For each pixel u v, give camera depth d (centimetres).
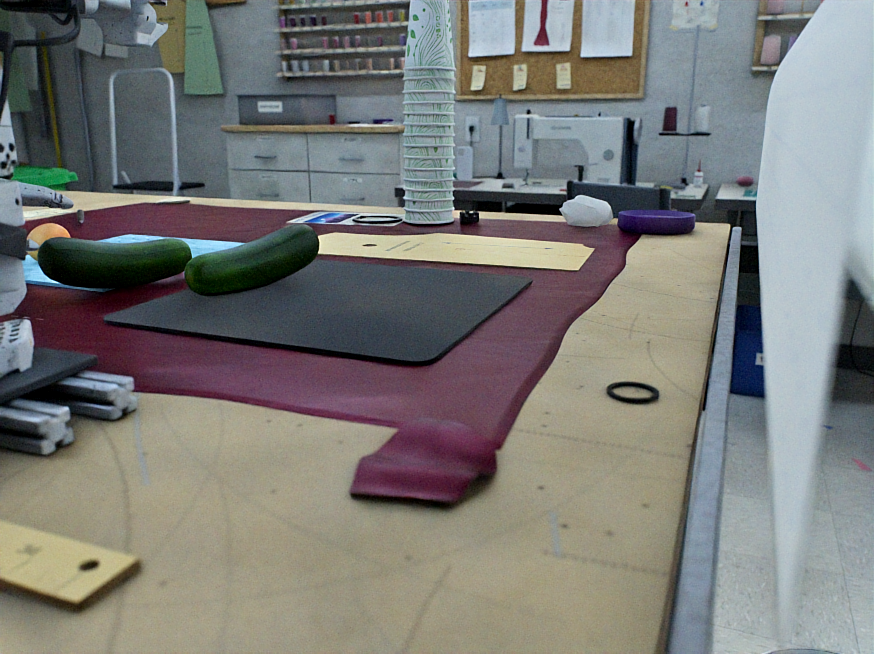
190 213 126.6
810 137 24.4
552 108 332.3
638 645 24.5
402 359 51.4
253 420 42.4
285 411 43.6
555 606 26.4
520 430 40.9
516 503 33.3
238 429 41.2
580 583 27.7
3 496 34.2
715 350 50.7
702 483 32.6
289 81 379.7
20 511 32.9
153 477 35.8
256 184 347.0
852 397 281.3
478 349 54.4
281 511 32.8
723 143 309.1
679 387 47.0
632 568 28.6
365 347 54.0
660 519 32.0
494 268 81.9
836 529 193.6
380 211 128.3
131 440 39.9
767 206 55.9
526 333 58.1
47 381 42.1
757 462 230.3
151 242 74.3
